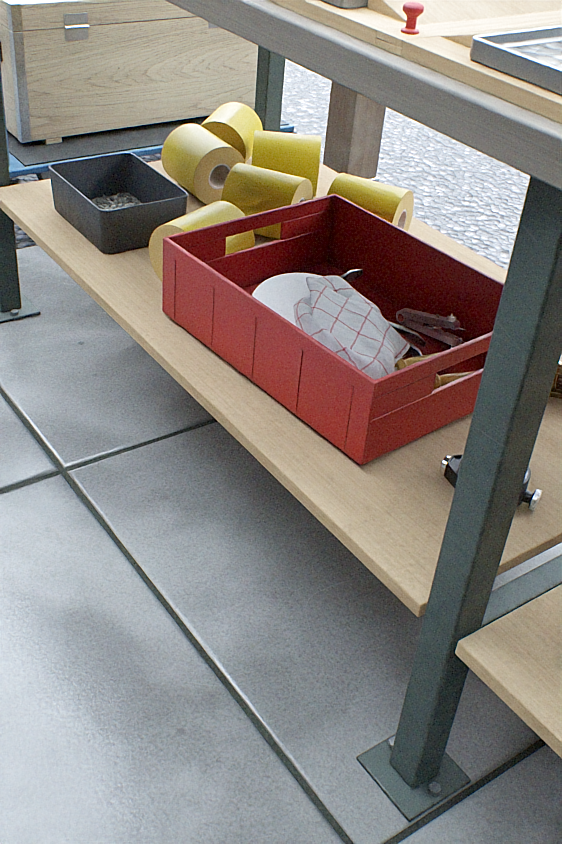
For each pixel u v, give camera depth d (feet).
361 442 3.412
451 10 2.526
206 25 6.806
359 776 3.390
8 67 6.285
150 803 3.241
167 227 4.308
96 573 4.088
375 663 3.809
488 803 3.343
